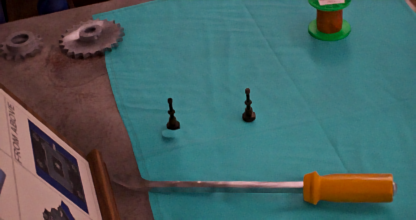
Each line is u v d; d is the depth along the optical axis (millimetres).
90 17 1228
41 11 2231
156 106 1047
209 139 984
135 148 987
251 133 987
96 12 1238
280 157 955
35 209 738
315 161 945
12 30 1218
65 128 1028
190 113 1031
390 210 876
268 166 945
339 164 938
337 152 954
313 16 1182
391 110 1005
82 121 1036
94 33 1159
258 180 928
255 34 1157
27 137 825
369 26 1152
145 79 1094
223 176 938
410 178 911
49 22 1226
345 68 1079
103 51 1145
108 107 1054
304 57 1105
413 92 1030
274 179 928
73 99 1073
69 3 2071
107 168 964
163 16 1212
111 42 1155
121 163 969
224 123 1011
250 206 897
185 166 955
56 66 1135
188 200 912
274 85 1063
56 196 796
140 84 1086
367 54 1100
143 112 1040
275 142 976
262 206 895
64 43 1167
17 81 1115
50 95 1084
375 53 1101
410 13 1171
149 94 1068
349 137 973
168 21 1201
